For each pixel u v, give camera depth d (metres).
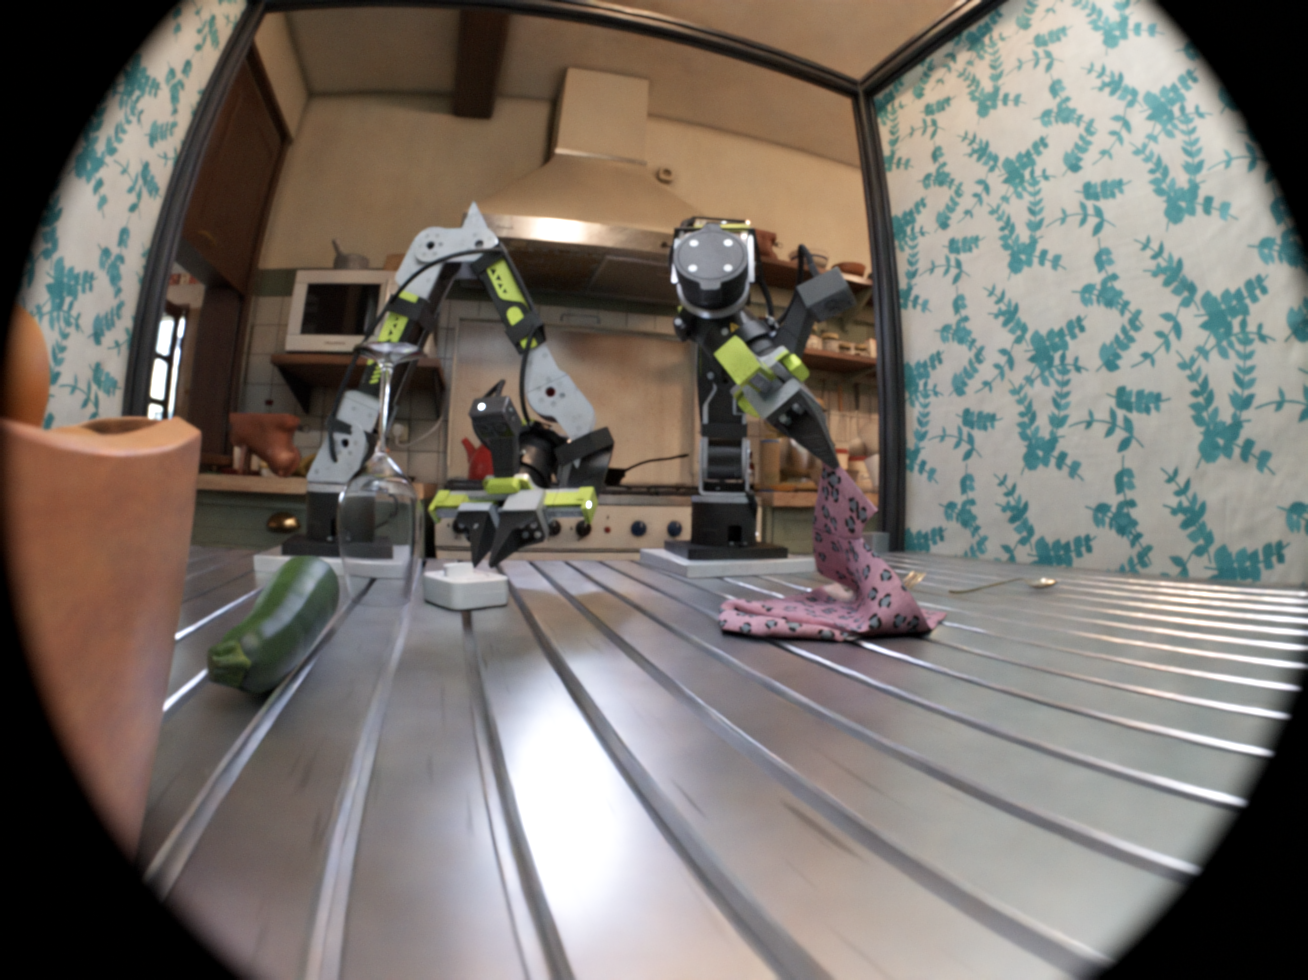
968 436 0.916
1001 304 0.838
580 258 1.803
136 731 0.085
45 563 0.055
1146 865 0.098
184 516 0.136
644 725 0.254
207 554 0.616
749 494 0.811
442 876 0.124
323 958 0.087
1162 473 0.564
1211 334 0.482
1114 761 0.163
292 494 1.356
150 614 0.102
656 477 2.214
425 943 0.094
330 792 0.156
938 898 0.112
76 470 0.066
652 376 2.224
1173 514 0.544
